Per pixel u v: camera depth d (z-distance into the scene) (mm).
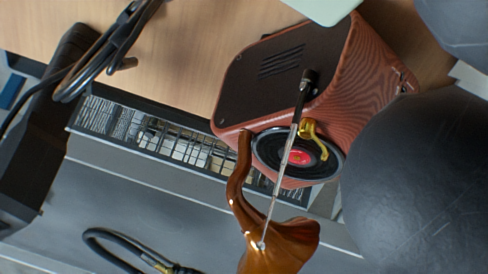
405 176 79
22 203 549
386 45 538
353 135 511
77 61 619
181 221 974
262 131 528
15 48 718
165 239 1041
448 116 80
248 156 529
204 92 693
